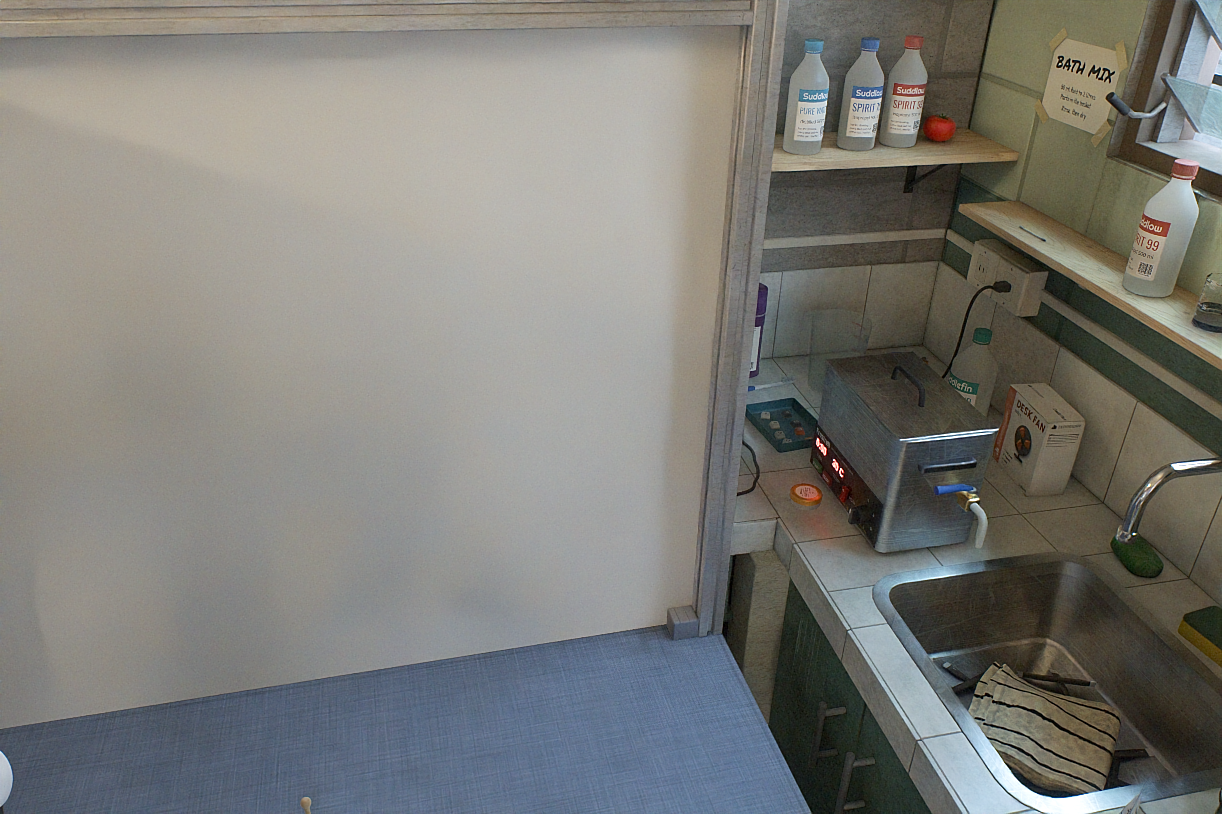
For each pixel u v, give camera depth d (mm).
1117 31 1540
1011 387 1699
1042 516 1616
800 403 1932
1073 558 1516
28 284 1054
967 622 1524
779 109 1845
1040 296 1768
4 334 1074
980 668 1514
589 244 1189
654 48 1092
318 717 1358
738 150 1144
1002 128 1846
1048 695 1429
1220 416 1402
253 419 1195
